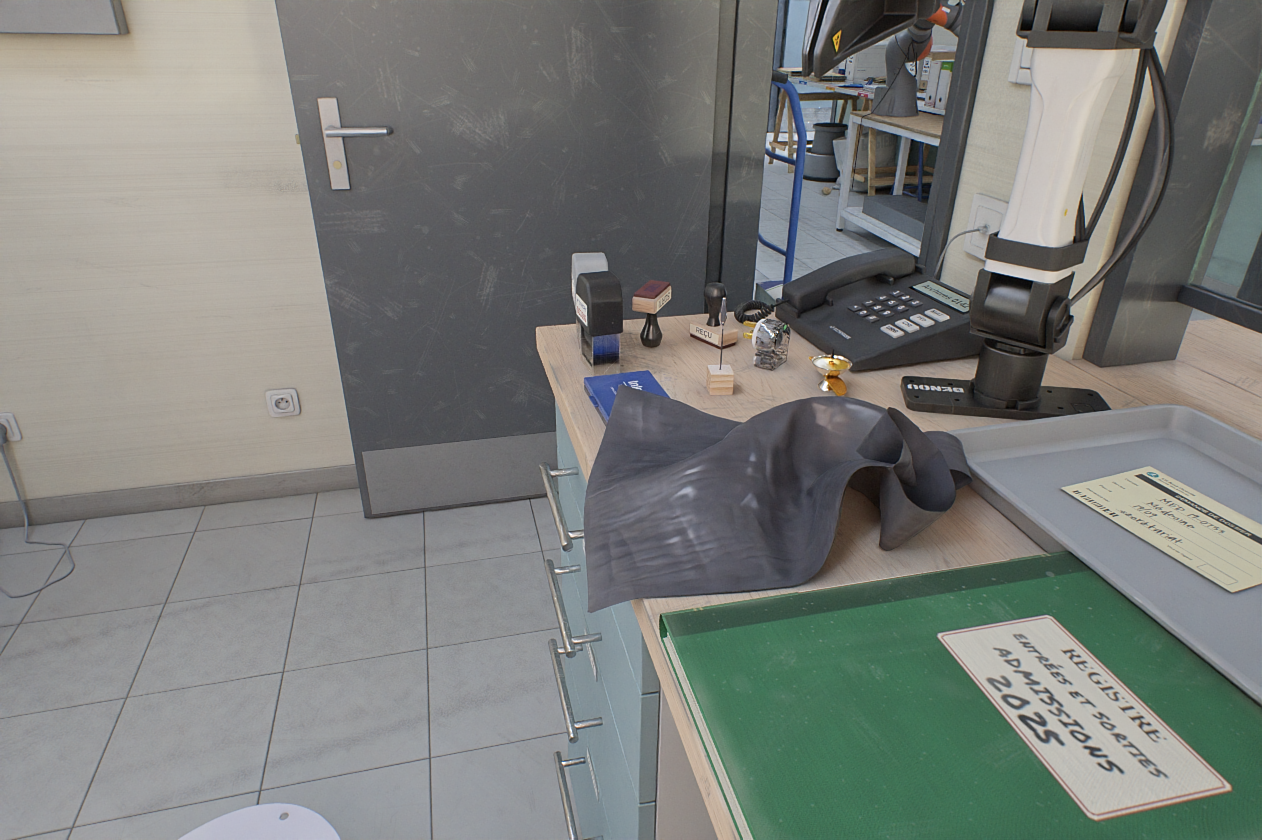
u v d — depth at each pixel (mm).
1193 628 550
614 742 899
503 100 1868
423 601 1968
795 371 935
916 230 4438
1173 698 470
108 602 1962
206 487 2310
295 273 2116
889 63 4614
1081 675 484
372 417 2138
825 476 667
